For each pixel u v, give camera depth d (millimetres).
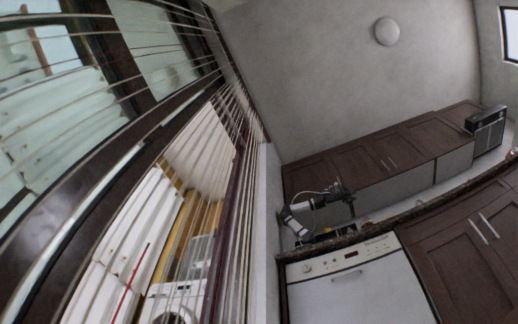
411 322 567
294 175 2141
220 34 1526
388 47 1883
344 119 2315
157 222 1858
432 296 598
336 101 2210
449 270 642
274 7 1722
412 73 2009
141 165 592
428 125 1854
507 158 797
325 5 1701
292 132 2395
